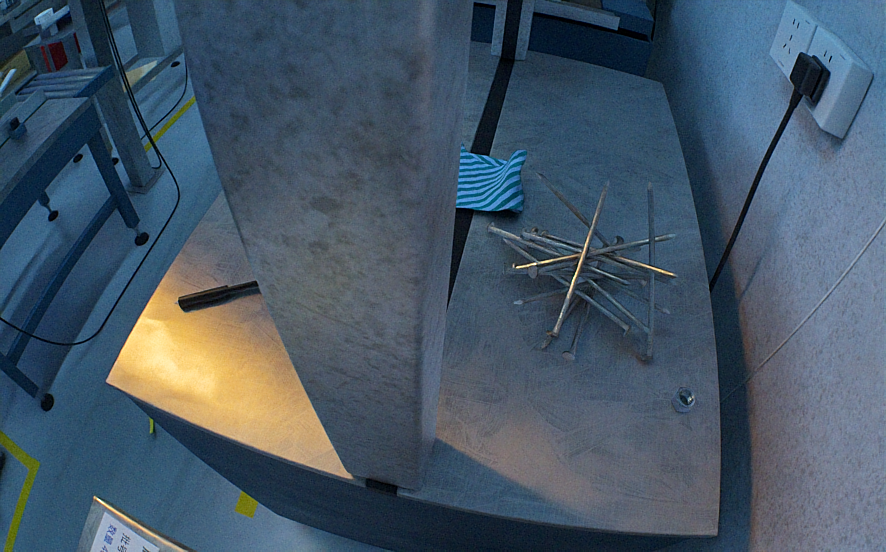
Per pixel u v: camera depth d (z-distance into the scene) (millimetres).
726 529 411
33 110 958
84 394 1085
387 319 153
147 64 2336
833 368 315
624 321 444
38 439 965
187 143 1801
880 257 269
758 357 463
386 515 470
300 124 100
